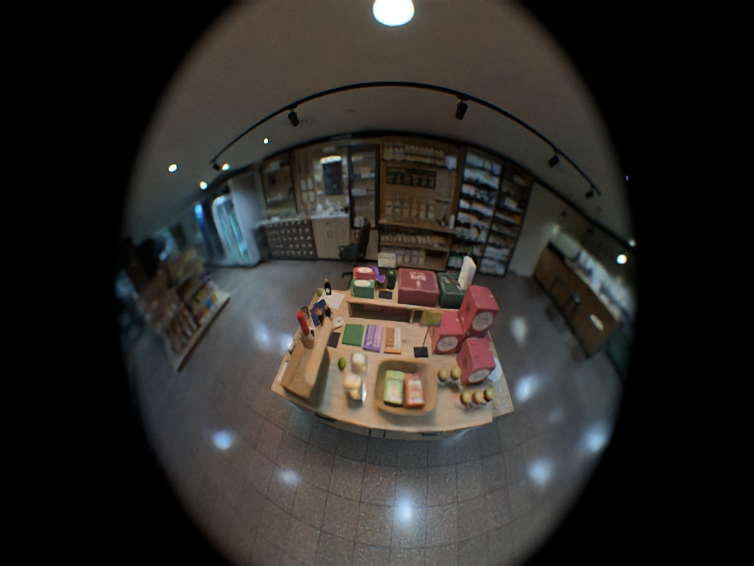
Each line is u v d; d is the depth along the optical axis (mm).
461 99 673
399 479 882
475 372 675
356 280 1091
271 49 239
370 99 995
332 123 1600
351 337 1036
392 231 3063
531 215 2277
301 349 922
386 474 920
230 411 1030
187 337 1364
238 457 738
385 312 1186
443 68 461
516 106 465
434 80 599
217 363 1389
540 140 625
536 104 325
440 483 807
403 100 987
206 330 1724
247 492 550
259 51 216
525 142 853
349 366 895
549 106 261
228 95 330
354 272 1123
